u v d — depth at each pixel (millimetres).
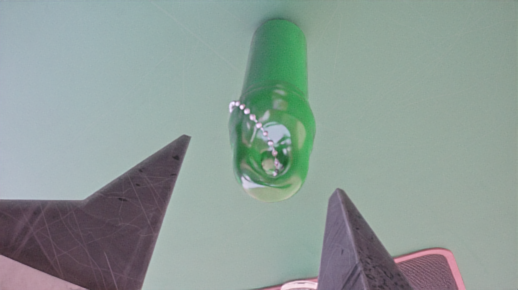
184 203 314
